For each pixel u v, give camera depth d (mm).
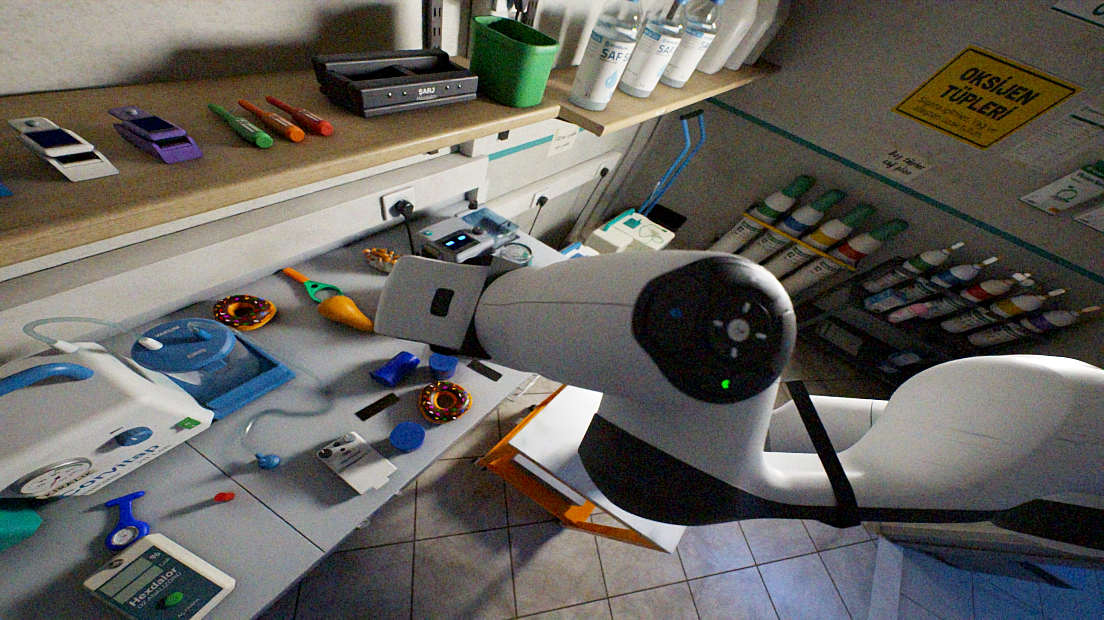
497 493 1424
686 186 2345
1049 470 208
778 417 516
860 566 1582
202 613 464
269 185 402
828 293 2331
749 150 2012
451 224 921
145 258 566
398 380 706
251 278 783
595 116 835
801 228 2018
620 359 127
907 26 1424
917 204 1801
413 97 523
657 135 2069
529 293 168
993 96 1433
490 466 1296
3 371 435
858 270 1985
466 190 1018
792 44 1626
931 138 1611
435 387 709
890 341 2379
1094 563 1171
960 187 1676
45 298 498
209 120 428
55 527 498
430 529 1302
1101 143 1384
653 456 188
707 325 123
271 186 404
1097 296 1699
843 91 1649
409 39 643
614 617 1271
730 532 1541
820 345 2242
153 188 349
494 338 203
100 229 322
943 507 212
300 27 519
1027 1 1252
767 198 2035
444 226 911
